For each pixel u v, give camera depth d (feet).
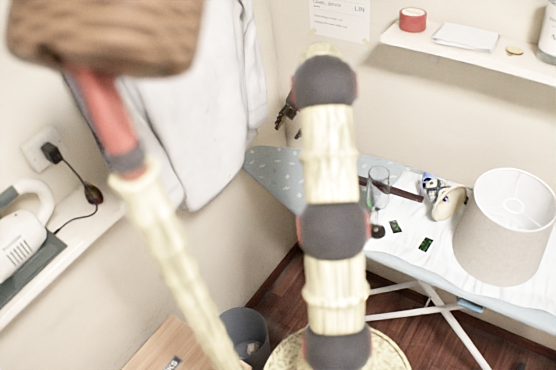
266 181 4.433
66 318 3.555
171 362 3.962
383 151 4.905
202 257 5.082
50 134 2.800
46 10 0.871
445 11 3.407
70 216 3.013
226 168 3.815
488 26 3.257
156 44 0.916
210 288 5.459
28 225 2.552
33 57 0.945
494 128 3.840
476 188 3.361
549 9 2.582
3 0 2.244
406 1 3.564
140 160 1.256
